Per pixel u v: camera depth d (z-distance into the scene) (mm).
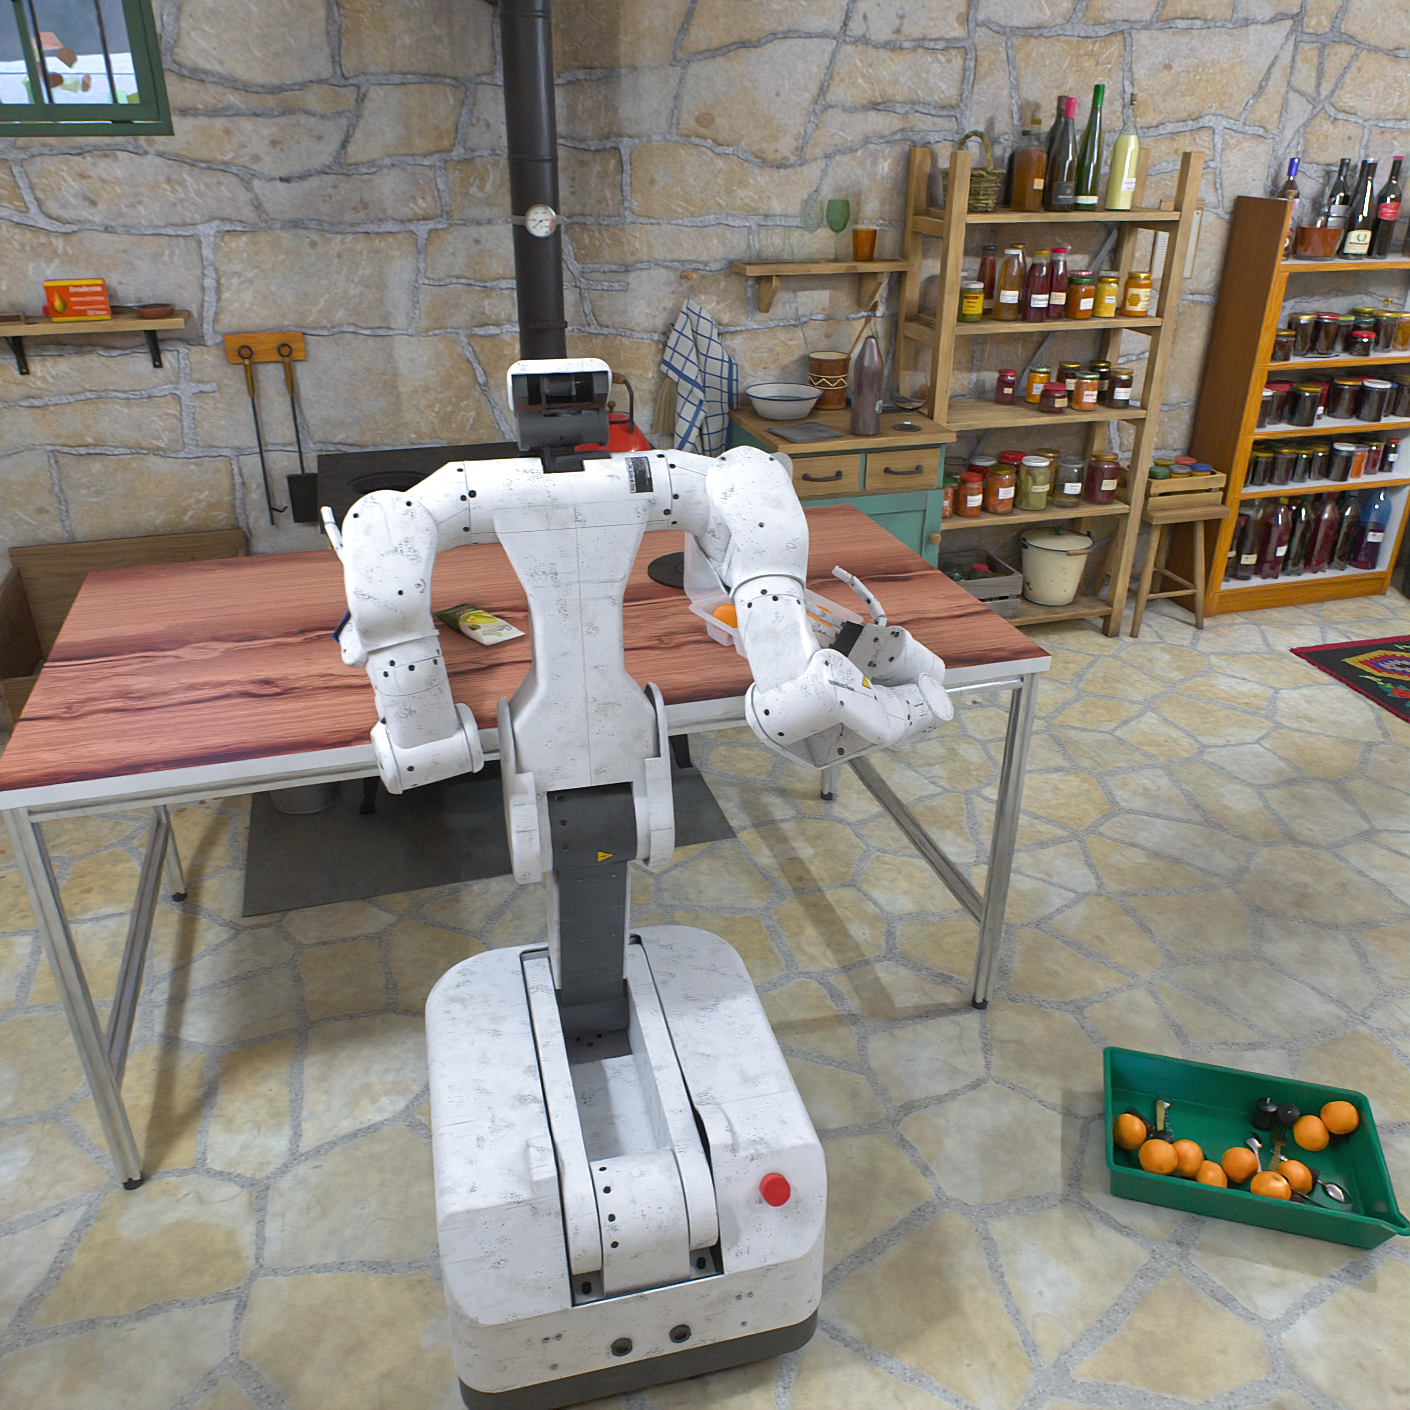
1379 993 2423
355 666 1679
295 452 3289
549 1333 1519
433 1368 1688
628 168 3215
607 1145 1728
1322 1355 1713
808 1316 1646
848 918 2635
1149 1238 1893
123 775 1631
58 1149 2033
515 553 1444
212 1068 2209
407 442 3366
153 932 2569
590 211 3237
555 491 1434
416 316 3224
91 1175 1984
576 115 3119
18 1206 1926
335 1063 2224
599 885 1669
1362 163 3799
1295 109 3711
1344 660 3874
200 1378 1669
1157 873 2799
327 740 1725
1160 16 3457
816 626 1886
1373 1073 2220
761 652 1427
